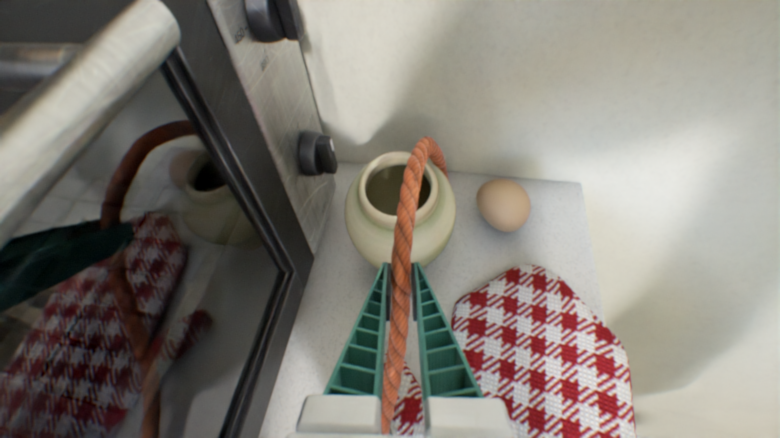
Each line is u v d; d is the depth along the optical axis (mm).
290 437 84
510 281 278
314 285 315
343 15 277
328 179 326
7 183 57
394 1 260
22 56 77
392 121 343
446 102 313
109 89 72
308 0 275
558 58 263
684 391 640
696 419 726
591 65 261
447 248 320
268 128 214
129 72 76
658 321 492
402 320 183
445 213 258
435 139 347
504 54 270
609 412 221
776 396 572
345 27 284
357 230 259
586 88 275
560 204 331
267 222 223
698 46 236
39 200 63
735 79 245
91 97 69
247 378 222
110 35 75
